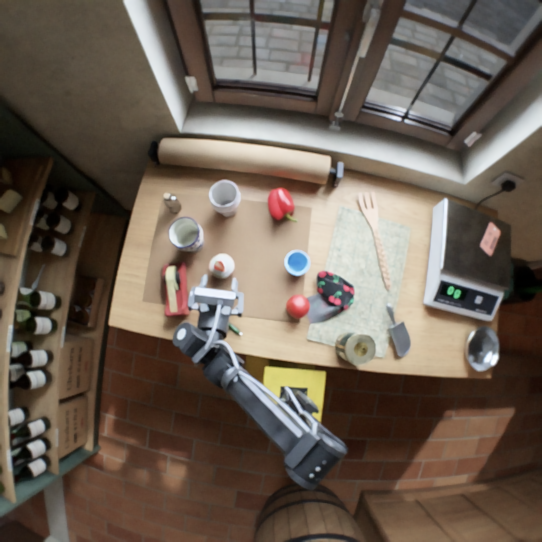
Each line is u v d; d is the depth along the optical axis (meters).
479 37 0.394
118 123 0.804
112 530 1.466
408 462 1.551
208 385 1.640
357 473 1.549
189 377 1.646
